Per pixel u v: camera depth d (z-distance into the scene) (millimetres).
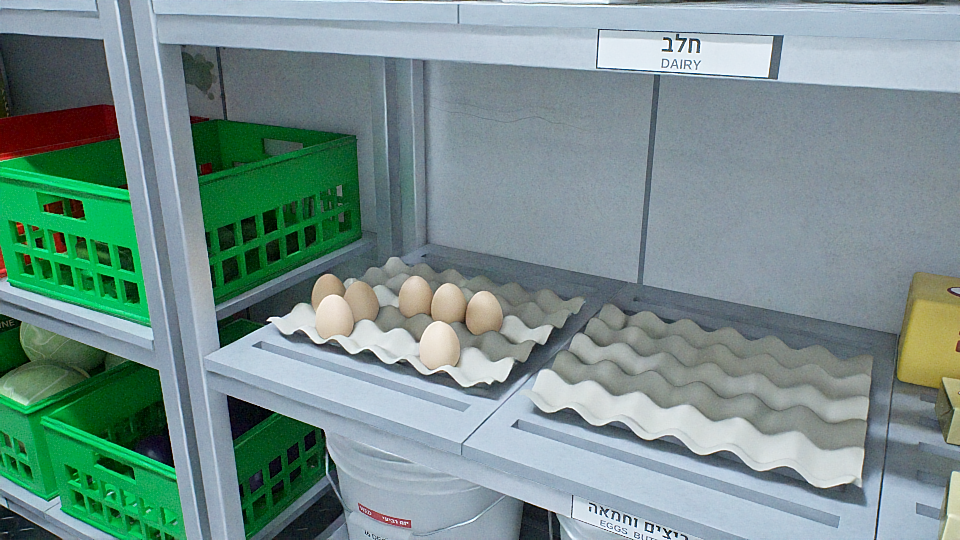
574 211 1082
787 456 649
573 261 1107
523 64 546
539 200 1104
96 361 1391
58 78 1580
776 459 654
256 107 1326
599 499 629
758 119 920
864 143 871
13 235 998
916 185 858
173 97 751
